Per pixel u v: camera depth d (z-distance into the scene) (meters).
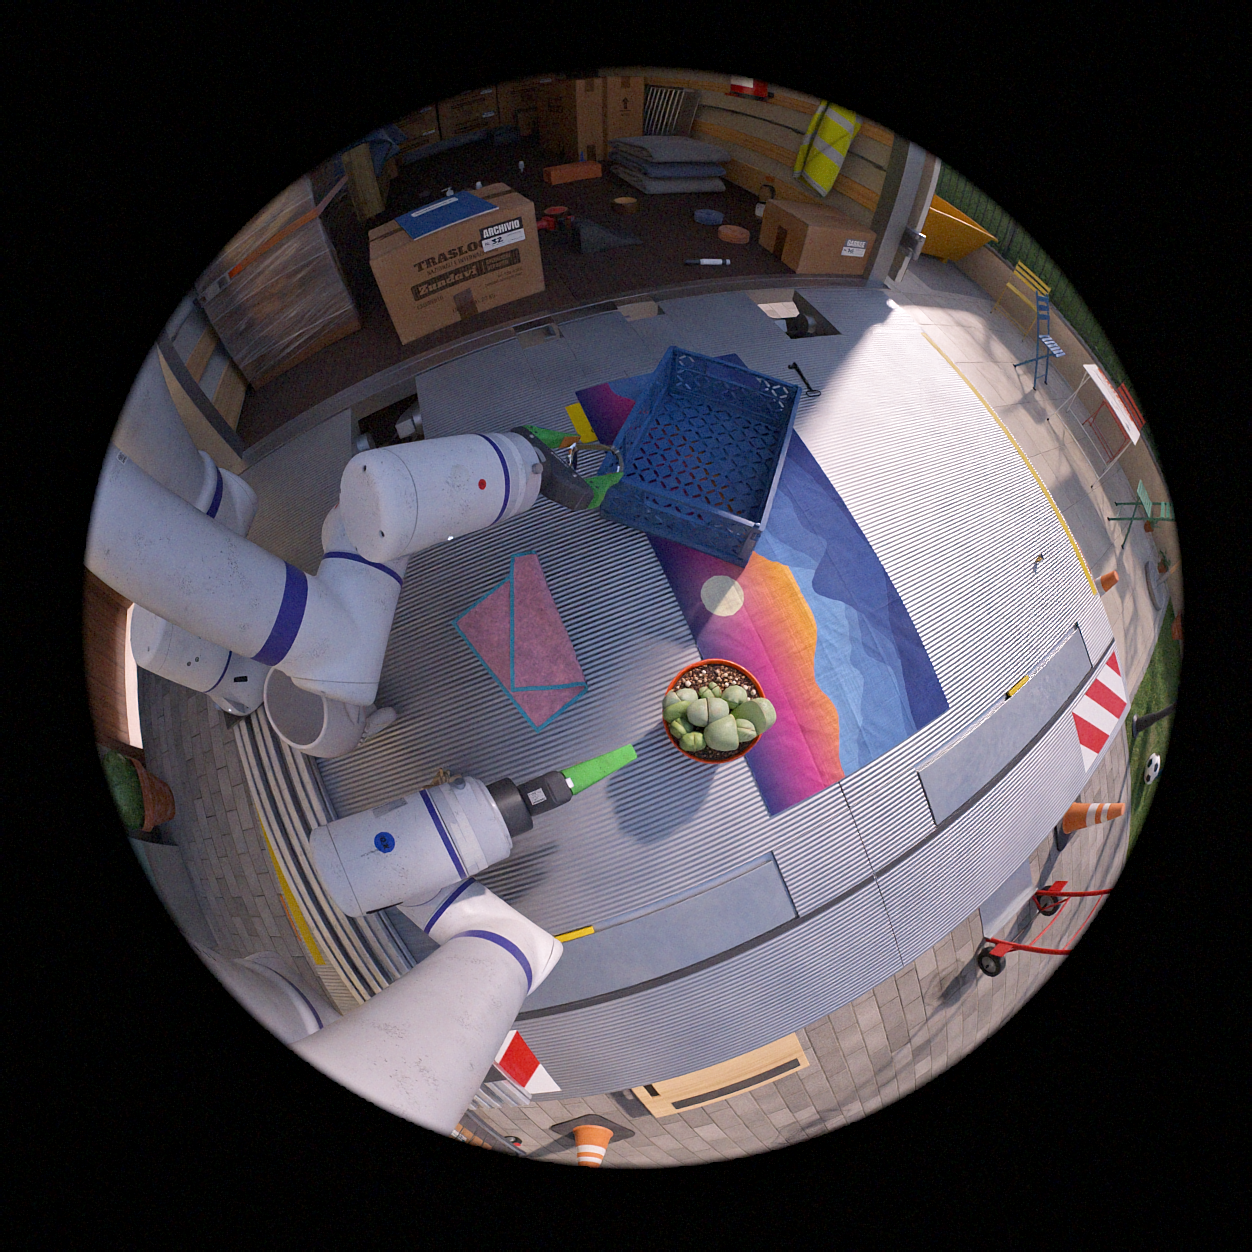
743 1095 1.016
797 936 0.579
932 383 0.961
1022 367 2.363
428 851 0.363
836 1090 0.967
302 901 0.535
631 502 0.723
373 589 0.425
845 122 0.554
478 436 0.424
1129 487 2.086
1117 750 1.410
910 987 1.158
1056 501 1.909
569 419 0.874
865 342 0.996
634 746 0.681
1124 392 1.648
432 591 0.757
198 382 0.668
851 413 0.899
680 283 1.049
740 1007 0.538
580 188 1.359
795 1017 0.524
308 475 0.847
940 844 0.616
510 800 0.435
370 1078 0.092
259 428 0.913
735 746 0.557
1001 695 0.698
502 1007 0.263
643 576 0.766
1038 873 1.261
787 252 1.075
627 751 0.512
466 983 0.258
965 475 0.860
